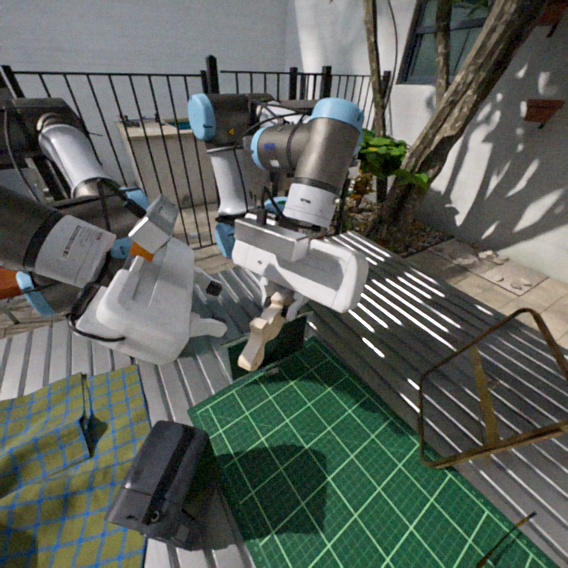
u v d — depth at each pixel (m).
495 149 2.000
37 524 0.323
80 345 0.559
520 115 1.824
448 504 0.354
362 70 2.738
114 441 0.406
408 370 0.519
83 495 0.349
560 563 0.313
